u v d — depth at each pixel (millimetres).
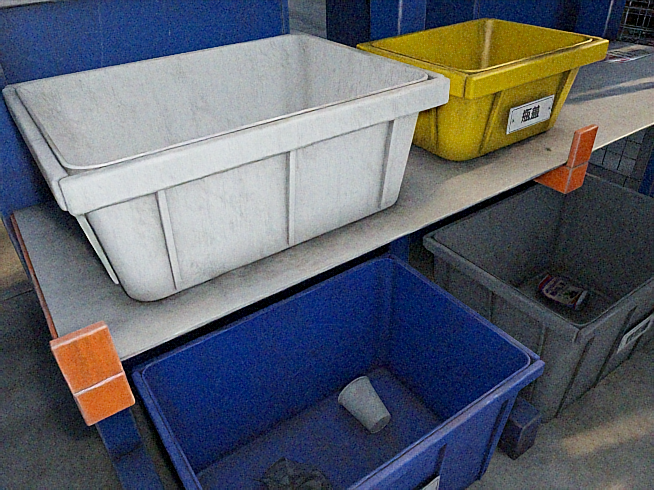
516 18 1166
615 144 1715
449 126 661
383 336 1134
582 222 1355
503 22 817
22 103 494
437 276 1133
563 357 917
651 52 1110
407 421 1061
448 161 698
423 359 1046
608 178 1579
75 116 581
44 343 1291
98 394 405
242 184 451
